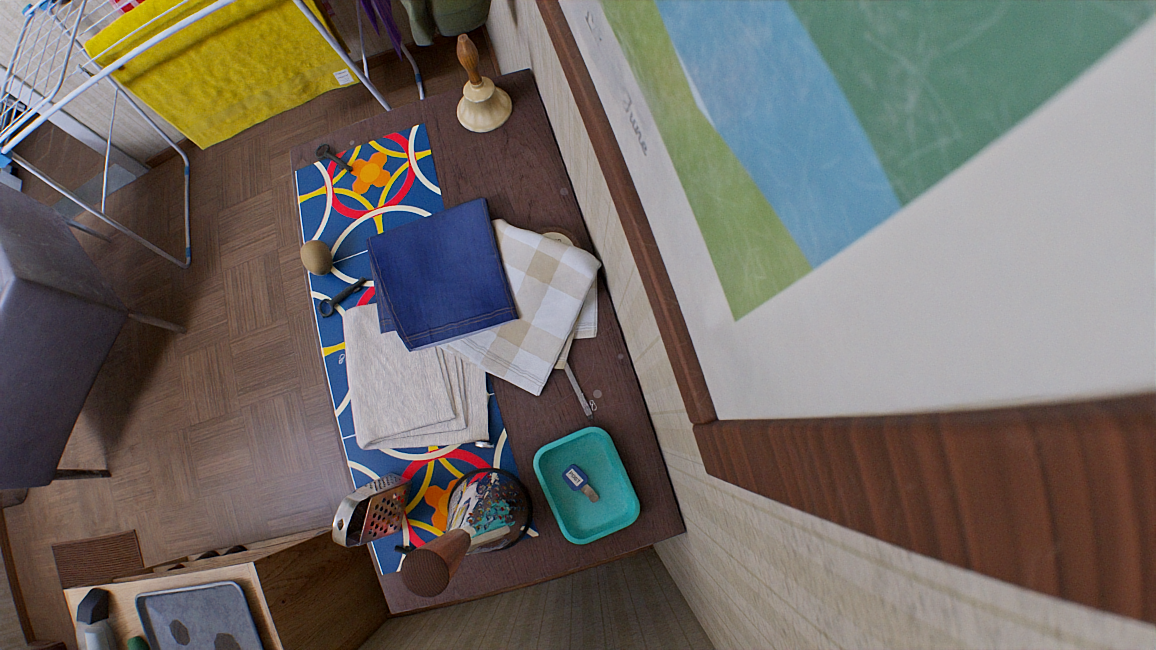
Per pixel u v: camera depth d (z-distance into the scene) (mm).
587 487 602
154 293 1465
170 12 694
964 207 74
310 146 695
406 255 651
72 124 1134
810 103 109
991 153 64
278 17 849
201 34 785
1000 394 75
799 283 145
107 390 1393
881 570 154
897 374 108
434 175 684
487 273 635
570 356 640
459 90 713
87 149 1589
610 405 629
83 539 1269
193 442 1372
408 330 620
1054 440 55
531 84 716
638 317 506
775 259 156
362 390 611
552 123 688
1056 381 61
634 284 473
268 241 1502
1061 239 55
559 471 609
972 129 66
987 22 54
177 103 921
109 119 1234
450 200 678
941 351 90
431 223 655
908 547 101
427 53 1642
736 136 154
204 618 764
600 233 579
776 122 127
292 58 978
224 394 1405
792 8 100
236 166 1557
